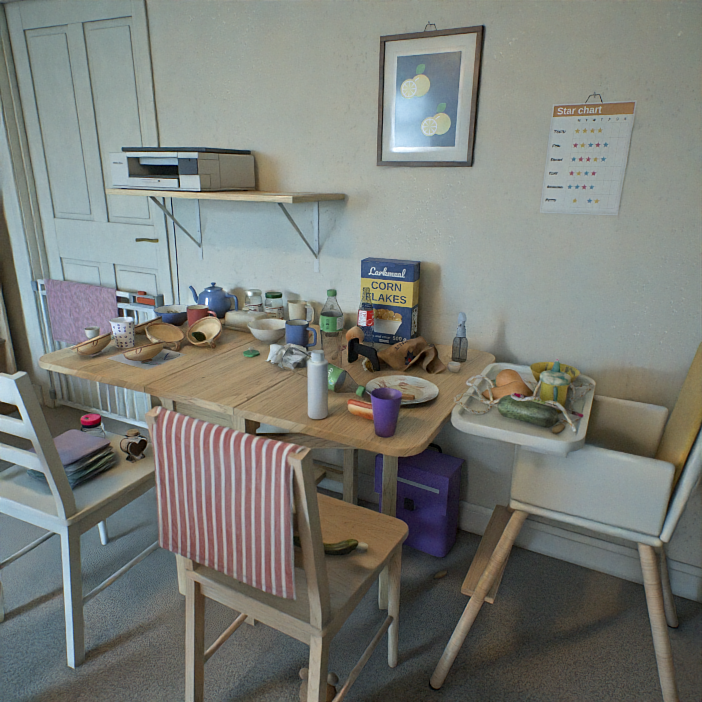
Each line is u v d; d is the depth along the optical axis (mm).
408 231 1939
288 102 2016
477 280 1875
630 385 1744
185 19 2119
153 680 1511
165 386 1543
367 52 1838
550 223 1722
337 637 1651
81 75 2539
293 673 1534
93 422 1793
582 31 1554
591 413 1542
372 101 1874
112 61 2442
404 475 1957
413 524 2012
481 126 1738
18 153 2796
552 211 1706
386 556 1318
